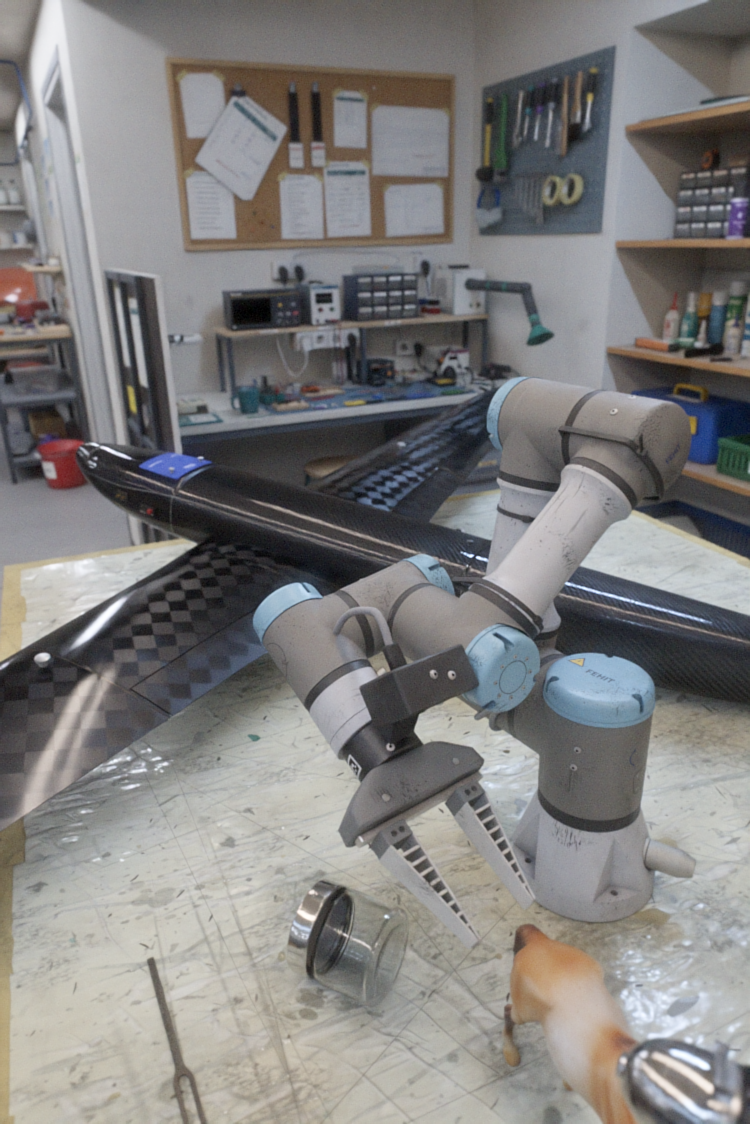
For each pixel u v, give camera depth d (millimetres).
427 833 785
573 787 656
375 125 3408
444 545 1060
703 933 666
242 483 1194
